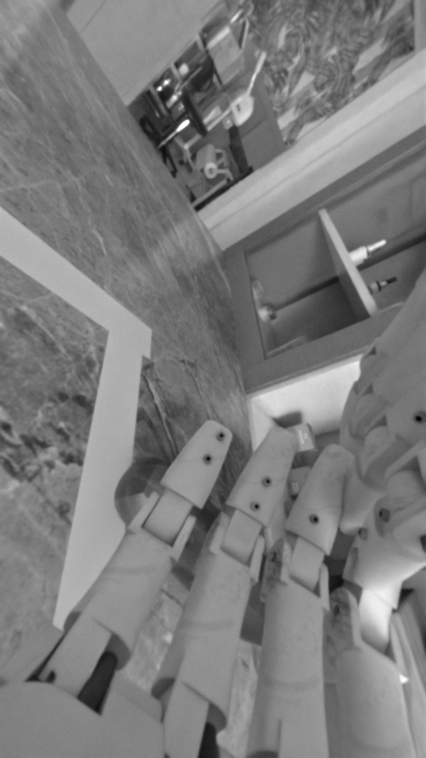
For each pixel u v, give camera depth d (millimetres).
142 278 275
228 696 53
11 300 153
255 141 3729
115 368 202
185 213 454
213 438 86
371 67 3255
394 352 96
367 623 76
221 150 3040
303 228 876
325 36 3050
